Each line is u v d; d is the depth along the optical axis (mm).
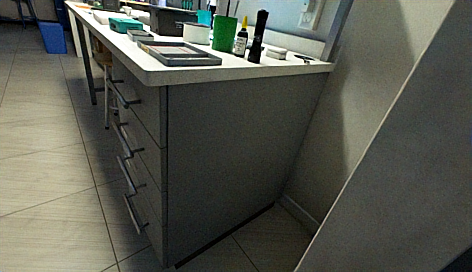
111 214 970
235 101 544
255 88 568
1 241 805
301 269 323
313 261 301
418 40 597
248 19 1087
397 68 647
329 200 926
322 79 779
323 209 959
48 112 1637
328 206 936
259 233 996
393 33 637
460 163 163
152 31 761
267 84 592
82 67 2656
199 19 946
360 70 728
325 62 746
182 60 409
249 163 743
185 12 730
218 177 664
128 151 566
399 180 198
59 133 1431
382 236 220
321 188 945
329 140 869
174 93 422
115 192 1078
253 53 538
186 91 437
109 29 674
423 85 171
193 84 439
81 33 1557
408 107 181
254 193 892
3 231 837
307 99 781
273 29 977
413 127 181
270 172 890
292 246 964
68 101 1837
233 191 769
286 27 922
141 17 933
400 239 207
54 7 4675
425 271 196
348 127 798
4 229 844
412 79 176
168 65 398
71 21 2773
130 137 709
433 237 186
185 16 735
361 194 228
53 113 1635
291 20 896
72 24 2793
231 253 895
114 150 1362
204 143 548
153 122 470
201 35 666
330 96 829
